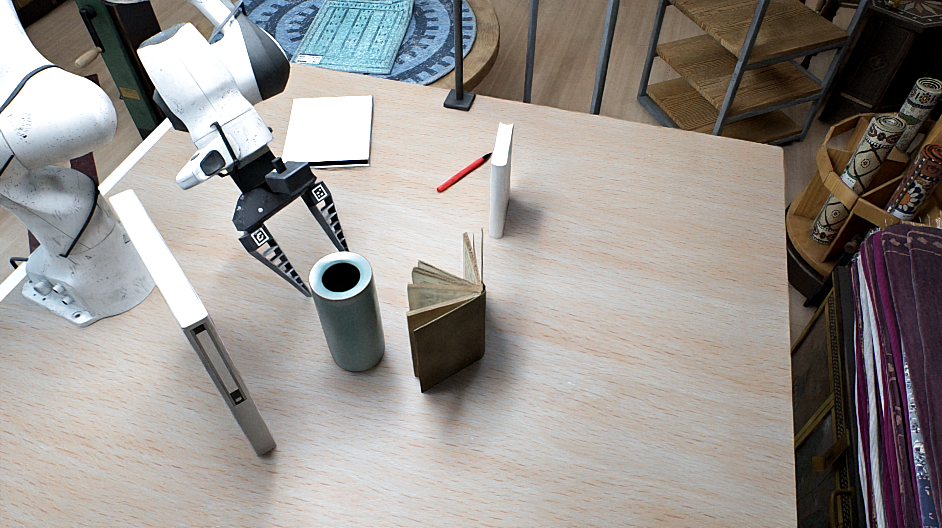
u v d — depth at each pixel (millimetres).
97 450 924
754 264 1157
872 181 1946
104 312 1071
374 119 1438
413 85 1526
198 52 778
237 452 923
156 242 758
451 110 1461
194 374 1007
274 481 895
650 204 1259
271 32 2257
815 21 2297
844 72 2525
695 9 2353
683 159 1349
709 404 973
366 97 1466
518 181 1303
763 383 997
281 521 859
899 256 1266
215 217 1235
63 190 937
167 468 907
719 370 1012
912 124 1917
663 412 964
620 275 1140
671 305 1097
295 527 854
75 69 2944
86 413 963
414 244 1189
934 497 960
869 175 1827
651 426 949
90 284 1030
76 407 969
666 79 2893
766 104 2349
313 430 945
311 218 1233
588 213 1243
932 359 1090
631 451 924
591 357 1028
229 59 863
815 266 2004
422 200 1266
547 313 1085
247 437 871
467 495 882
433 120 1436
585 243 1191
